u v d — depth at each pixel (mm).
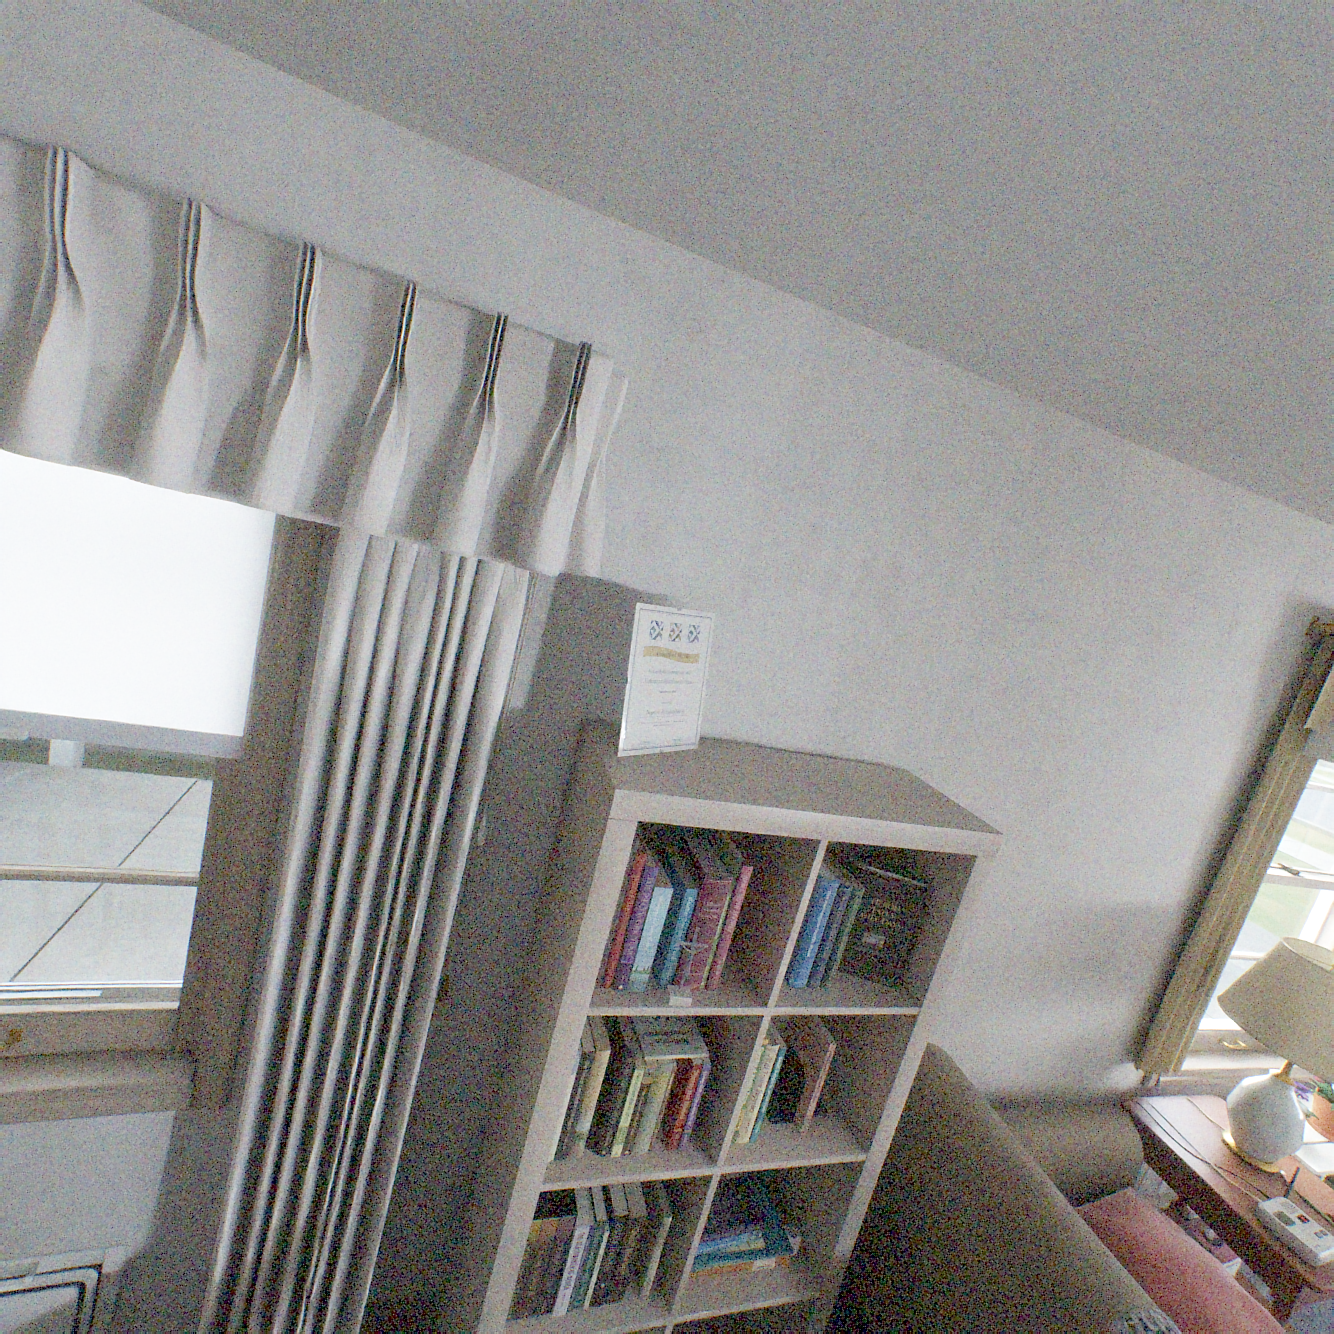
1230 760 1998
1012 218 843
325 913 1211
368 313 918
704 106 786
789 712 1493
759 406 1301
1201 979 2160
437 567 1094
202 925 1287
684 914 1193
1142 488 1640
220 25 905
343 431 955
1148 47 570
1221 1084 2395
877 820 1208
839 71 678
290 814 1226
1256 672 1935
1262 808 2013
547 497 1000
